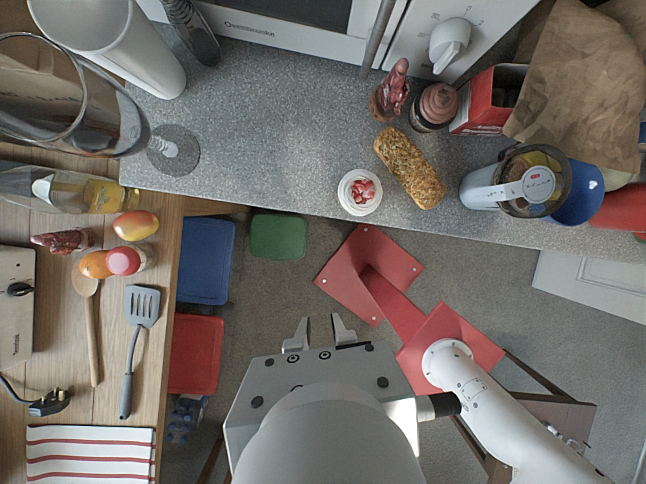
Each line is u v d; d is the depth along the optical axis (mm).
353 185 305
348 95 335
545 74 268
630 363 1514
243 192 338
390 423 86
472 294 1375
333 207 351
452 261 1342
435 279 1346
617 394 1532
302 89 329
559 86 268
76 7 228
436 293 1356
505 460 337
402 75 259
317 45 291
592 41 255
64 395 495
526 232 379
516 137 289
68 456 518
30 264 456
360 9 232
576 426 987
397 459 72
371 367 128
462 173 360
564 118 282
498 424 342
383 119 324
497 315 1402
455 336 530
